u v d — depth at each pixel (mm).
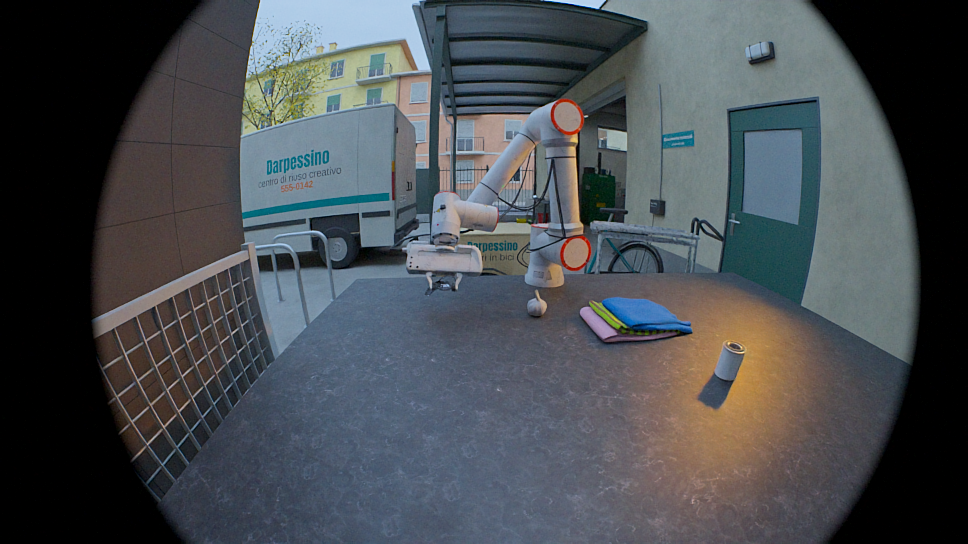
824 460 237
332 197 3916
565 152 848
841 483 185
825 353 521
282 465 301
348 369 571
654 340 709
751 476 273
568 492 321
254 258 775
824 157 1052
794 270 1476
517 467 367
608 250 5784
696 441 373
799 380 449
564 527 269
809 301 1324
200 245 584
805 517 172
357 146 3745
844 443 244
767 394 437
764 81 1359
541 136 865
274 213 3810
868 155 727
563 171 868
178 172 447
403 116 4393
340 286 3544
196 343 550
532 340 726
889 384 312
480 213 860
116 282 275
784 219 1546
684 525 237
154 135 330
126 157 264
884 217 701
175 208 459
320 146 3638
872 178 736
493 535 261
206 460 248
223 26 420
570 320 834
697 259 2657
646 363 611
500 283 1137
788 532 166
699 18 1745
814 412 342
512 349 685
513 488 331
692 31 1920
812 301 1296
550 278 1107
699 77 2092
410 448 390
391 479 329
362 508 273
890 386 305
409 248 790
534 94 6538
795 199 1407
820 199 1160
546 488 330
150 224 373
